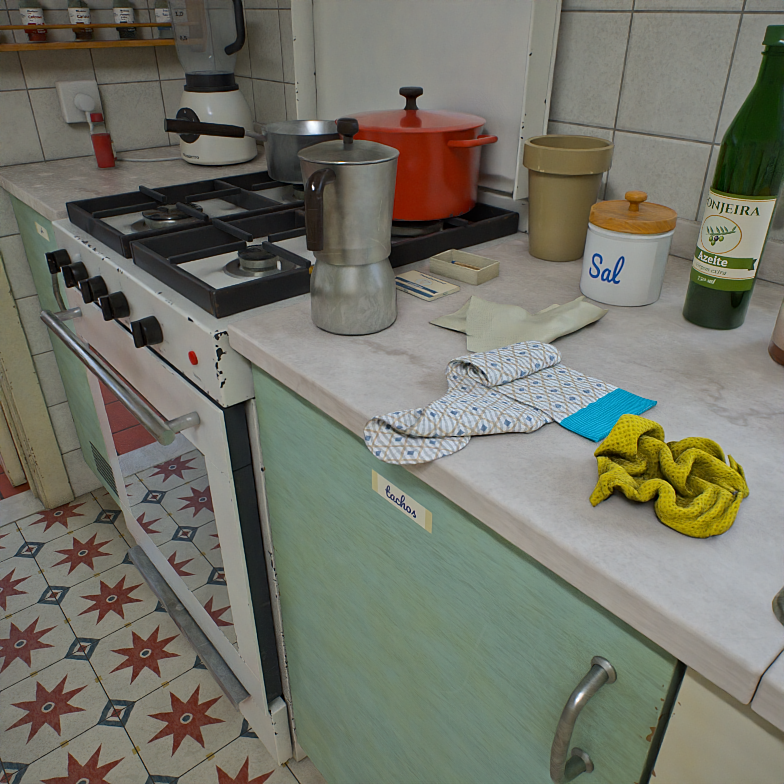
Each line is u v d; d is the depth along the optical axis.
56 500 1.854
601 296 0.794
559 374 0.635
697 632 0.381
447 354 0.682
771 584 0.411
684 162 0.916
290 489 0.814
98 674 1.399
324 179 0.611
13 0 1.379
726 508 0.447
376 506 0.663
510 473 0.509
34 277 1.574
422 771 0.785
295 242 1.043
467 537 0.560
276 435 0.794
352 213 0.654
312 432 0.718
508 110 1.022
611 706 0.489
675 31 0.869
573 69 0.997
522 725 0.589
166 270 0.862
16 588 1.605
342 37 1.259
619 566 0.425
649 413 0.583
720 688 0.381
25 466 1.838
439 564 0.608
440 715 0.703
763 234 0.680
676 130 0.910
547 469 0.513
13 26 1.337
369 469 0.649
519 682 0.570
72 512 1.846
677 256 0.944
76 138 1.553
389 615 0.719
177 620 1.276
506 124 1.033
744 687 0.367
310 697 1.014
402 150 0.936
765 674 0.357
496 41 1.000
